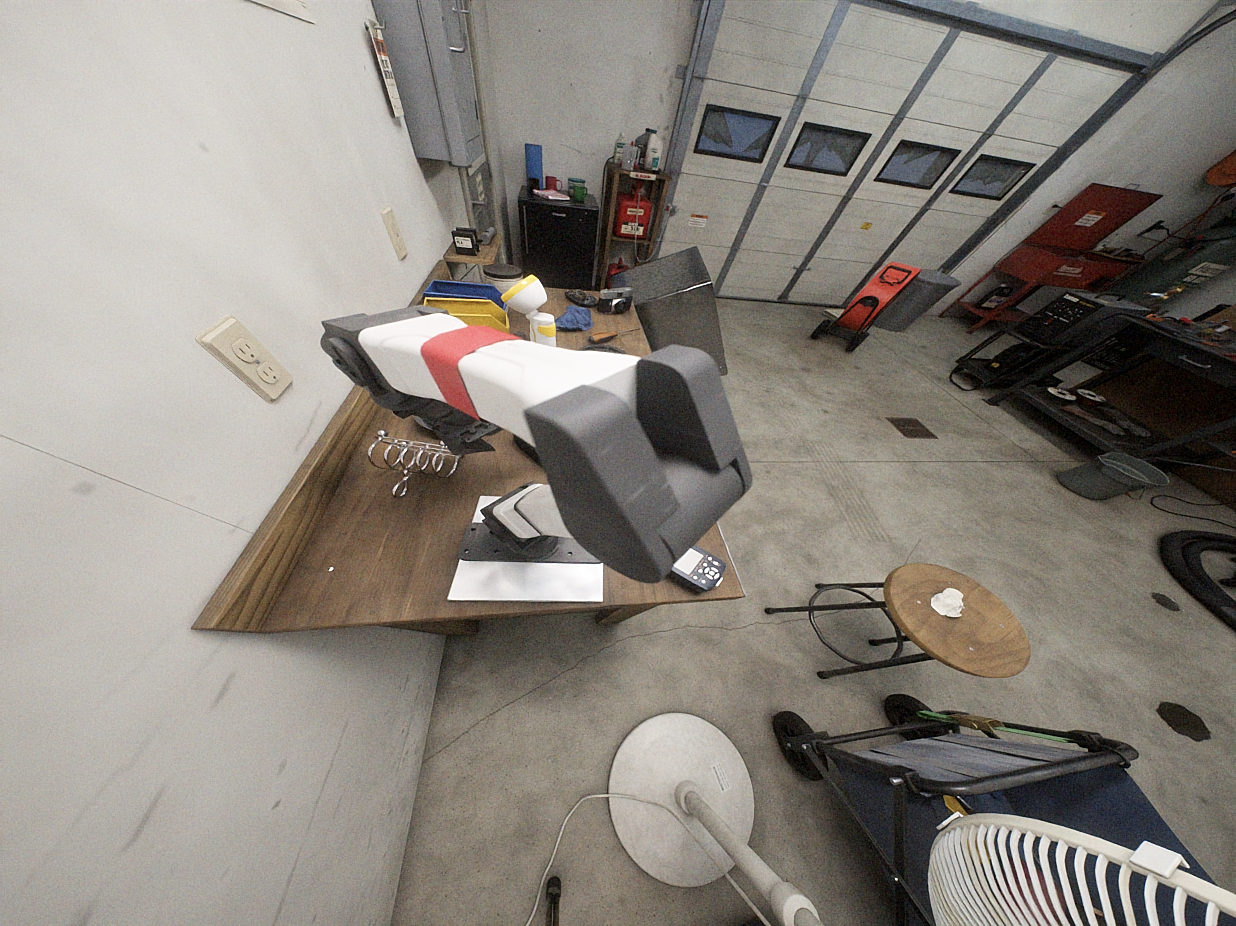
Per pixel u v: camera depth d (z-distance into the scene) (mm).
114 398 279
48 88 244
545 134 2385
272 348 437
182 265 331
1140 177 2937
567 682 1081
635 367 151
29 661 233
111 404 277
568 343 926
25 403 232
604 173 2596
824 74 2205
